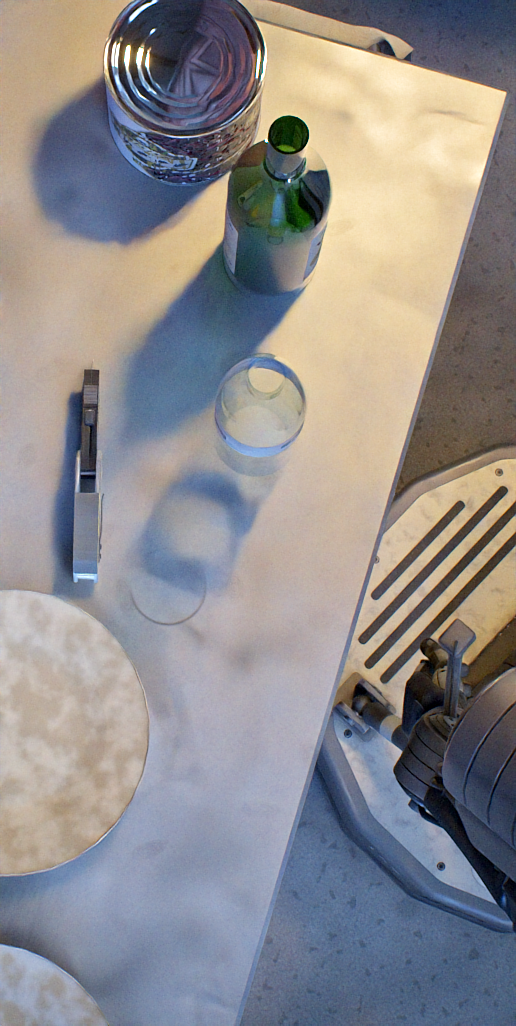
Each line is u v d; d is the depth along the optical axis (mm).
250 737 1625
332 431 1674
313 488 1665
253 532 1659
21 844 1599
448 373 2599
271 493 1665
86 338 1697
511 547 2299
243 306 1698
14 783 1618
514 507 2309
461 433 2583
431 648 2001
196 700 1633
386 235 1707
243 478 1668
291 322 1694
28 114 1739
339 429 1674
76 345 1696
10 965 1578
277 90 1736
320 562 1652
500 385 2594
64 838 1597
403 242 1705
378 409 1677
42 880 1608
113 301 1702
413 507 2314
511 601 2288
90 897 1604
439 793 1745
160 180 1720
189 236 1712
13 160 1731
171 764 1623
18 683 1634
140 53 1629
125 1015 1585
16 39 1753
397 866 2241
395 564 2301
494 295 2618
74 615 1631
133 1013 1585
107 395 1686
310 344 1690
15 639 1636
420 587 2295
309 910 2468
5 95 1743
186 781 1620
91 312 1701
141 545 1660
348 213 1712
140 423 1680
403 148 1722
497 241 2633
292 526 1659
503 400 2590
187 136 1607
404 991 2446
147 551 1658
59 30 1753
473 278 2624
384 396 1679
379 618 2288
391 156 1721
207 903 1600
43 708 1629
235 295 1700
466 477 2319
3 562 1660
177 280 1704
